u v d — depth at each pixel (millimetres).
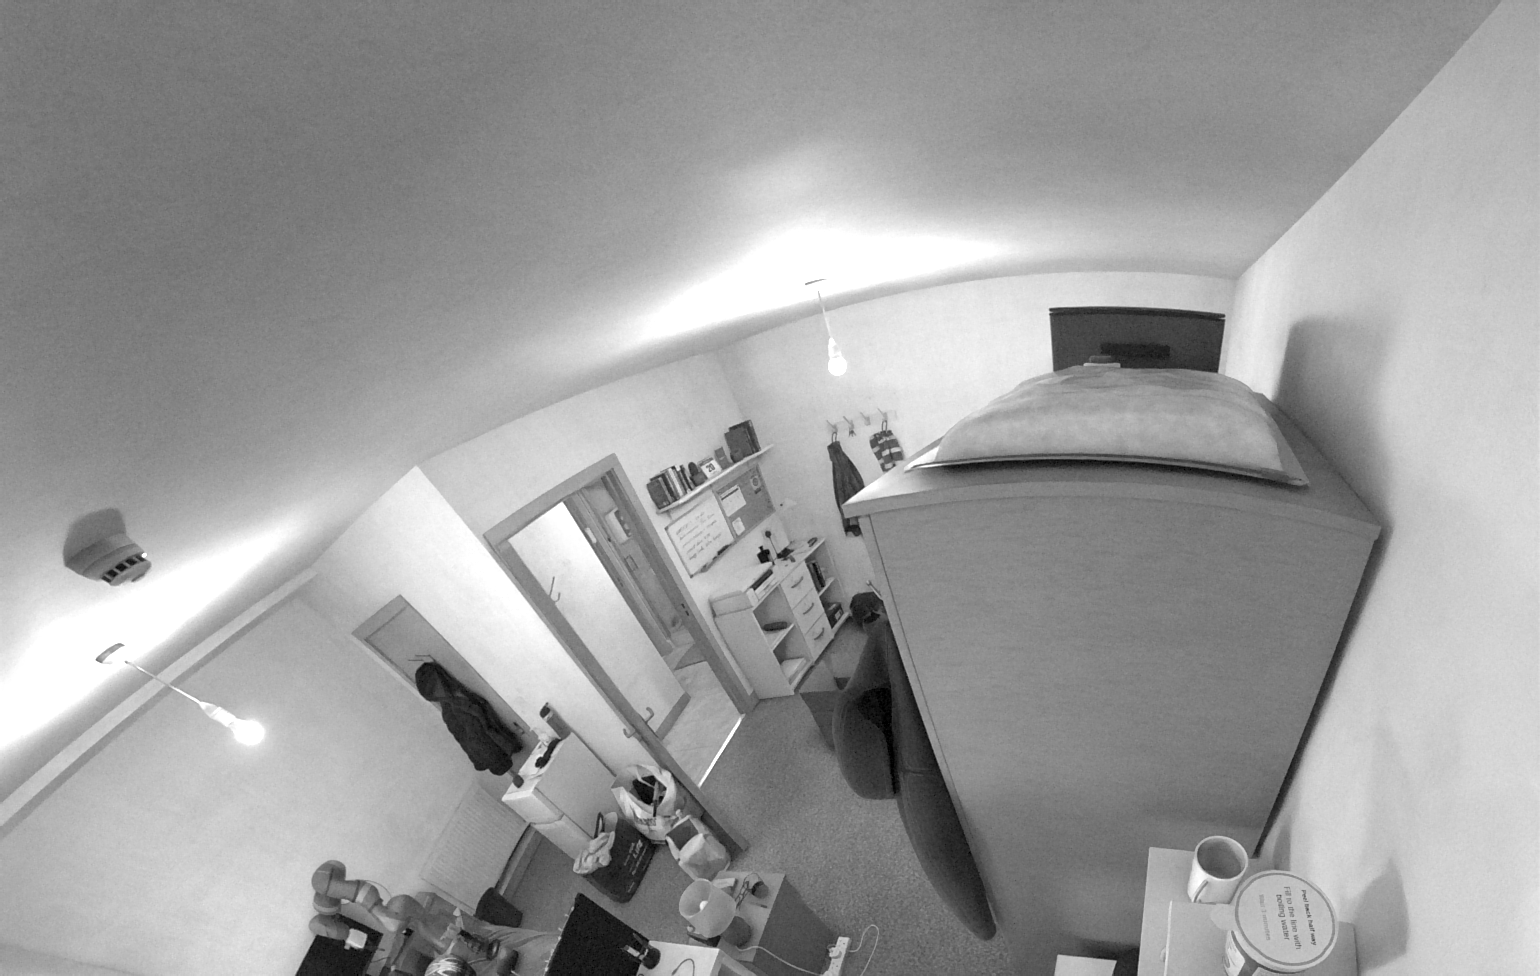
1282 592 472
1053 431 375
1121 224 522
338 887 921
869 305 1247
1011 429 373
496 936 1605
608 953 1284
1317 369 482
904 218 380
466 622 1056
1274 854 872
